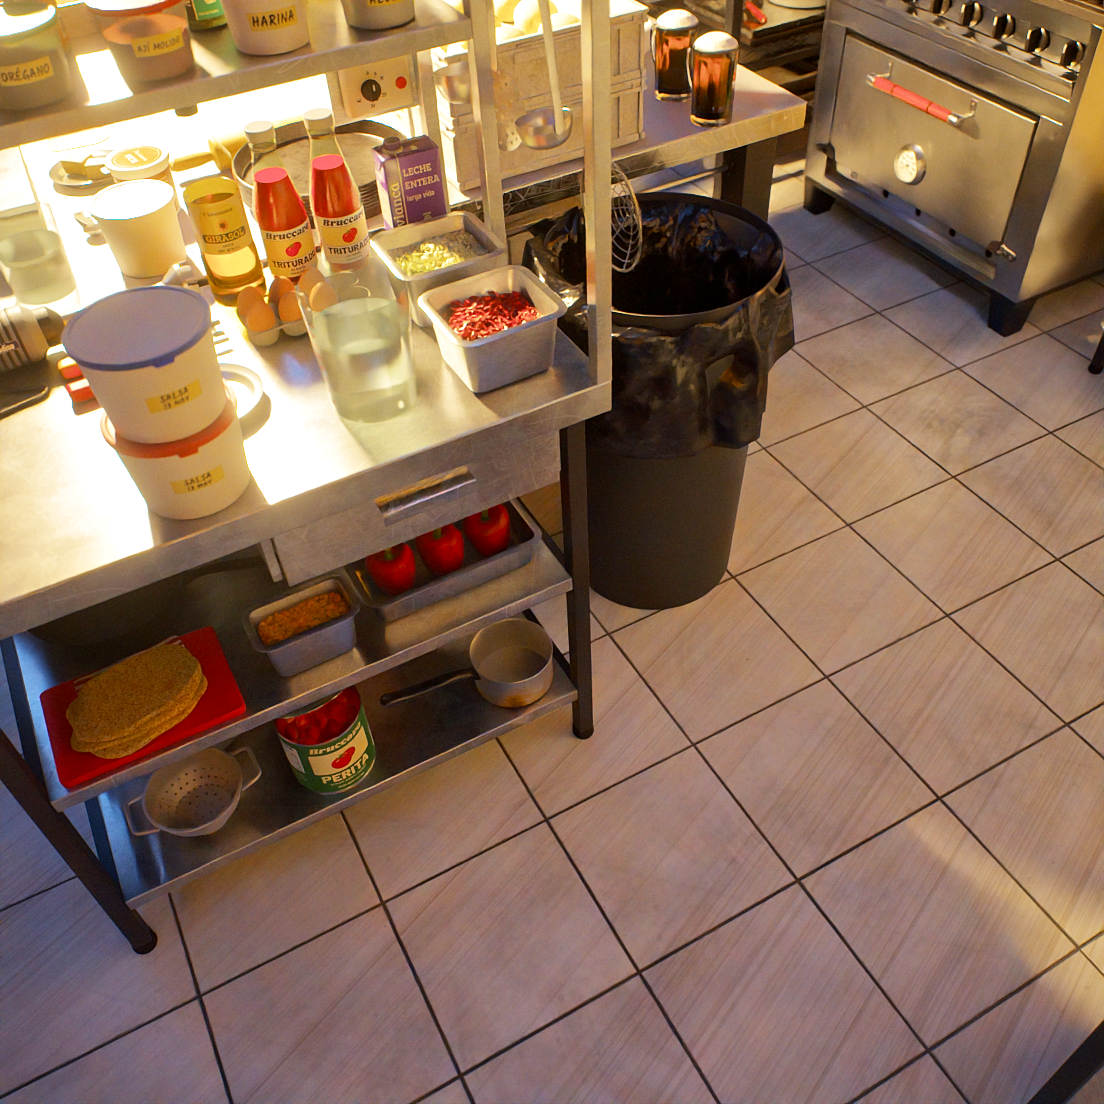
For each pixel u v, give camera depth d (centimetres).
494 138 151.2
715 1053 168.9
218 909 189.6
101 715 153.1
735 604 236.4
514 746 211.9
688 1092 165.0
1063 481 260.8
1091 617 229.7
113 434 123.7
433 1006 175.9
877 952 179.4
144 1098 167.5
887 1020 171.5
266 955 183.3
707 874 190.7
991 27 272.0
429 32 137.0
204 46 134.9
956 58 281.6
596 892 189.1
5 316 150.4
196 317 118.2
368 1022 174.5
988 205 290.1
